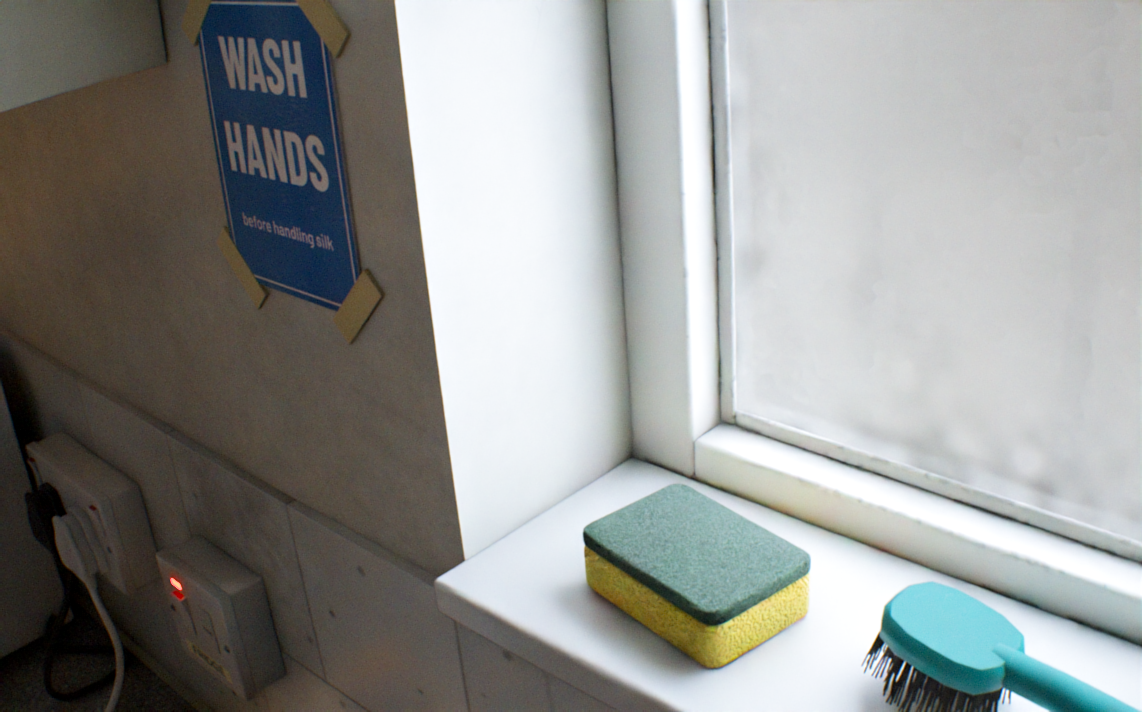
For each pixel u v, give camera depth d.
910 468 0.591
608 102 0.602
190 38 0.606
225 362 0.715
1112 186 0.468
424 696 0.680
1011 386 0.538
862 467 0.612
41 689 0.995
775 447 0.639
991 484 0.565
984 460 0.563
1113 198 0.470
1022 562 0.532
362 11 0.504
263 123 0.586
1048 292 0.508
